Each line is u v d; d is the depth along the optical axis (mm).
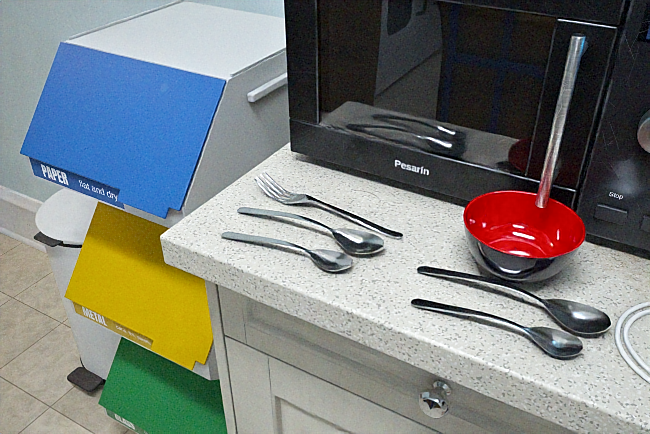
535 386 512
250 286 644
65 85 1050
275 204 736
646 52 543
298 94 762
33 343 1811
